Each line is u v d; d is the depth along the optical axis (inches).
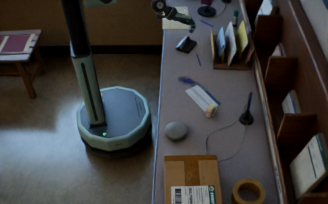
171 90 60.54
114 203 87.51
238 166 49.72
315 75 45.02
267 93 57.73
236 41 66.50
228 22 74.09
